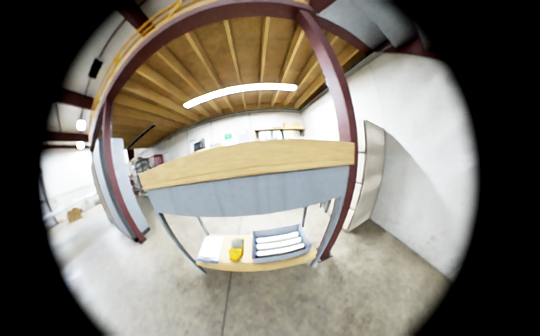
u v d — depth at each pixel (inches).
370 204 26.23
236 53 22.64
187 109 64.82
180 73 19.82
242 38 13.95
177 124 81.12
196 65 22.58
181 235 38.96
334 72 8.76
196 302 9.50
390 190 17.47
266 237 31.93
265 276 21.82
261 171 11.19
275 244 26.27
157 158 100.97
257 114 99.00
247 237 33.09
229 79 44.28
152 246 23.74
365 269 10.37
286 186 12.14
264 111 97.12
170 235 14.63
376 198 25.83
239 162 10.81
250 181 11.76
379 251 11.78
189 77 27.18
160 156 96.97
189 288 13.25
